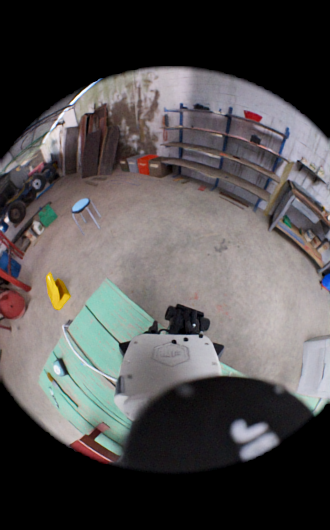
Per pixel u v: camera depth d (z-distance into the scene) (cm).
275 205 169.9
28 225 190.8
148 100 97.0
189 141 167.1
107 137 201.1
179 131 151.8
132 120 155.4
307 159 59.1
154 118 140.7
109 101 95.6
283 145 75.7
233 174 176.0
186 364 9.8
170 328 22.2
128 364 9.5
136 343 13.3
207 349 12.2
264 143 96.7
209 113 97.1
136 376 8.1
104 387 31.4
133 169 249.5
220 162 172.2
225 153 141.5
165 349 12.3
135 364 9.6
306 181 92.4
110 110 127.2
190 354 11.3
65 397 23.9
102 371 34.5
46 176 331.3
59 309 113.9
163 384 7.4
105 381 32.7
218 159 172.3
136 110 125.6
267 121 59.1
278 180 110.4
